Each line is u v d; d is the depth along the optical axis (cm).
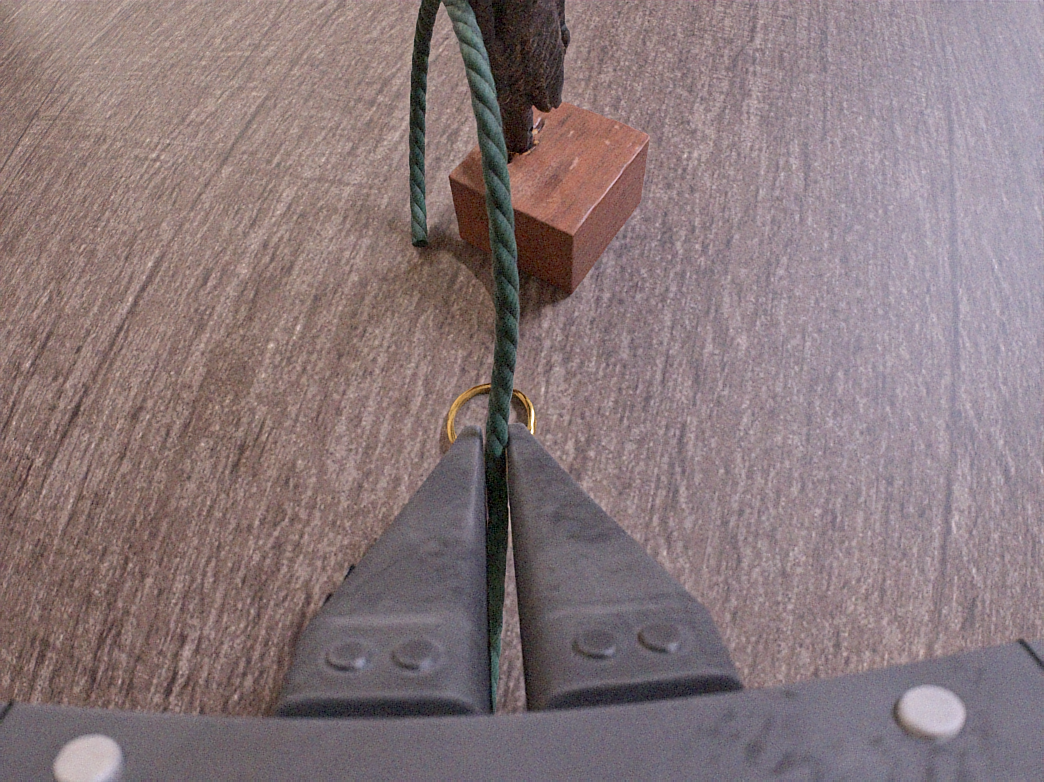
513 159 16.1
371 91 20.5
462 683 6.5
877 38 21.3
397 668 6.6
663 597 7.6
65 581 14.7
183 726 5.1
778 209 18.3
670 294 17.3
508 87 13.6
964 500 15.0
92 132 20.6
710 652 6.7
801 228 18.0
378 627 7.2
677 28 21.3
